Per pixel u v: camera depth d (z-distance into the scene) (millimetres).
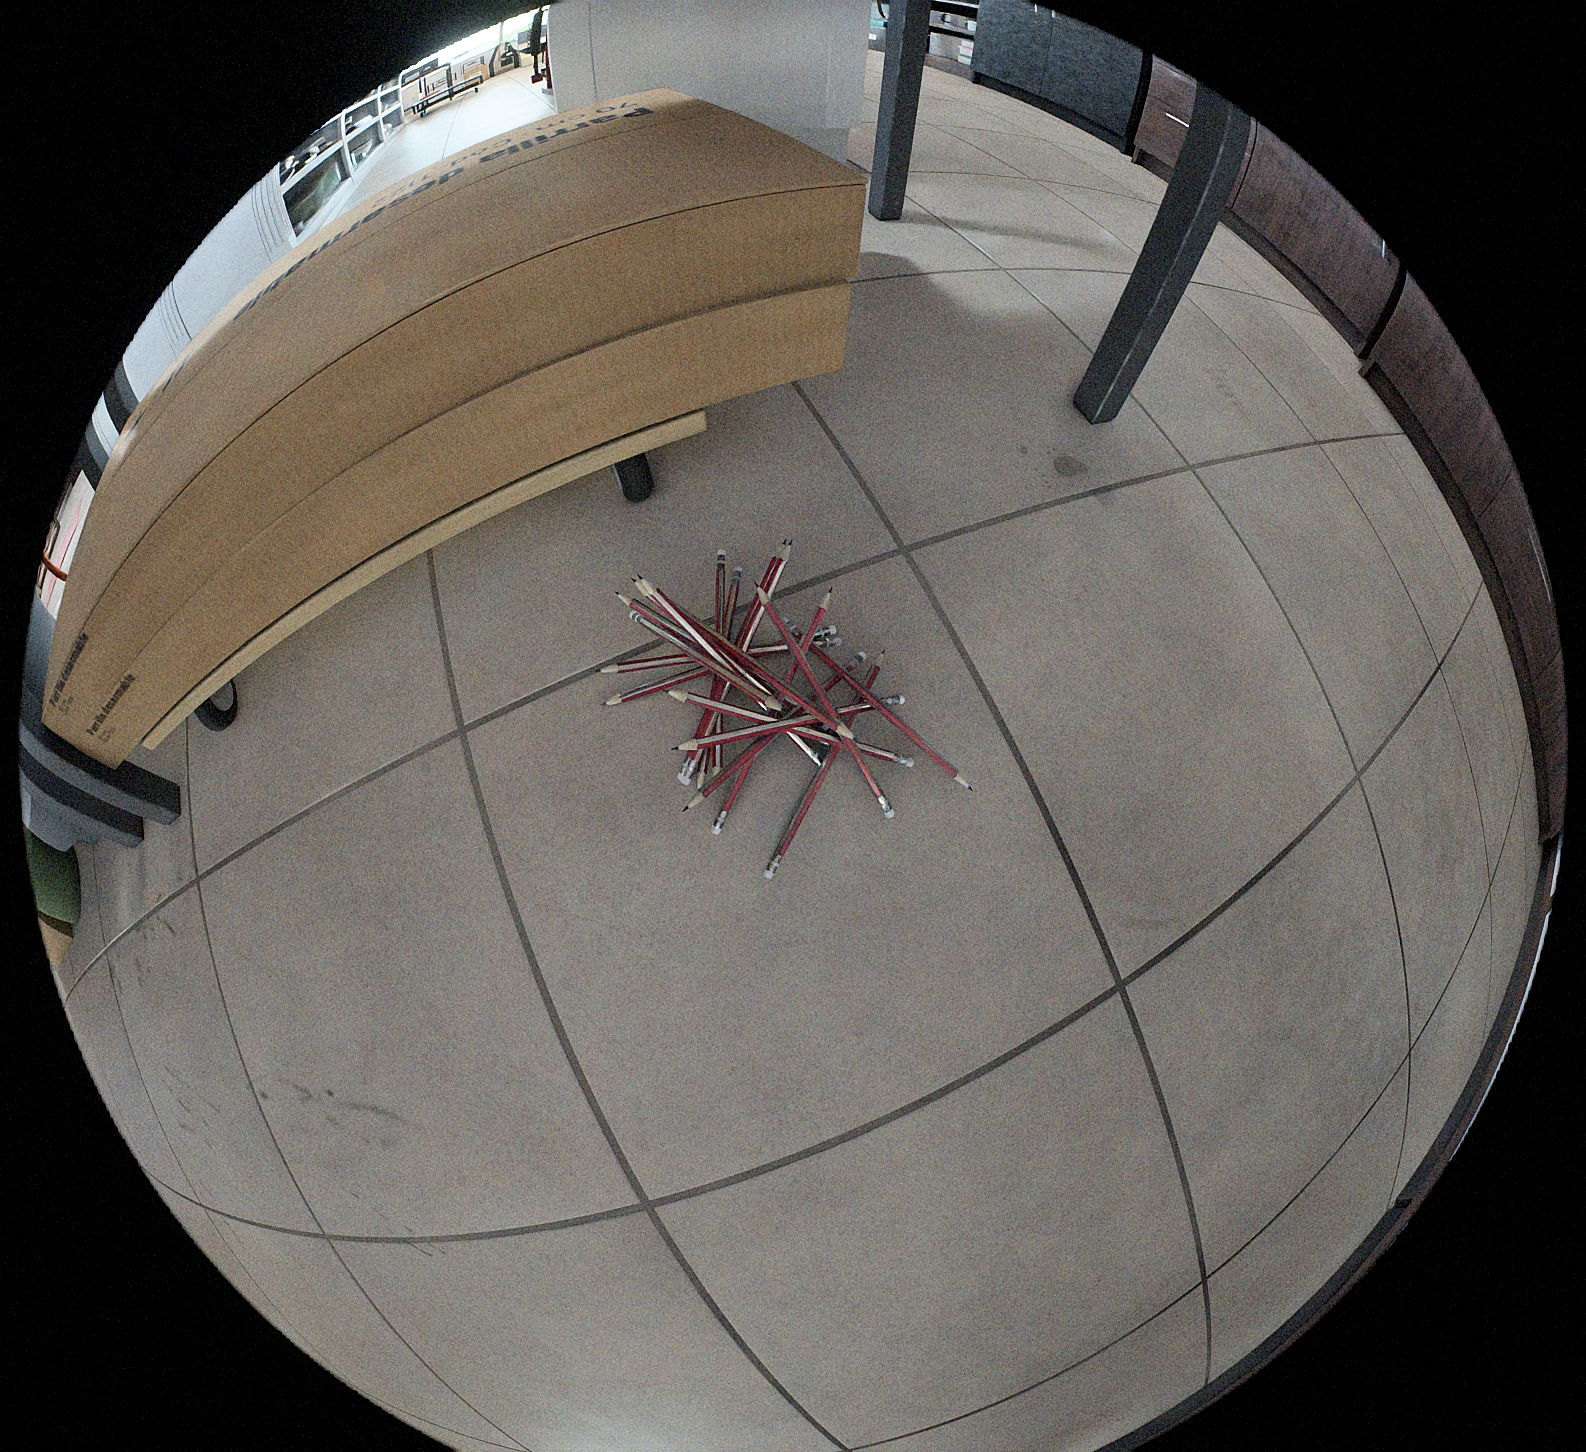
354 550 356
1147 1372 284
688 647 438
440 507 371
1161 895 445
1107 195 843
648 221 249
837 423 563
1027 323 631
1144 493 557
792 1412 303
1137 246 755
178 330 593
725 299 328
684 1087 403
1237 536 552
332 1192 343
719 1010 419
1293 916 438
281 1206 322
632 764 467
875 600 508
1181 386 620
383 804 452
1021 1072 408
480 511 397
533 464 383
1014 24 673
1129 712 487
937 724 480
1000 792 467
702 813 458
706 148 280
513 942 427
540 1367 305
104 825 336
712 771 466
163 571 235
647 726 475
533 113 1074
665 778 464
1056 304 652
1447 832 460
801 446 553
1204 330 678
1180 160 234
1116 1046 412
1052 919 440
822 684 463
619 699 459
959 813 462
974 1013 421
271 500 272
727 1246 365
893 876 448
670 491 536
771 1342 335
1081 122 1078
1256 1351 227
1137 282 397
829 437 558
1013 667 495
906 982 427
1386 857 452
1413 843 456
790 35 414
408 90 1720
